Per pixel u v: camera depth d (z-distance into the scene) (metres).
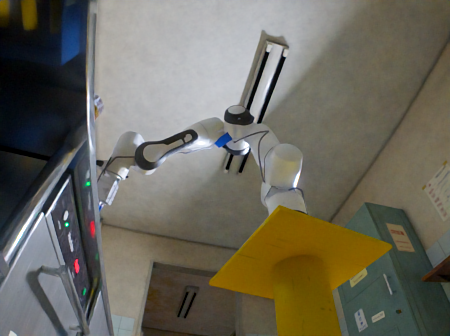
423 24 1.703
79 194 0.642
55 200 0.528
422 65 1.902
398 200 2.097
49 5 0.375
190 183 2.758
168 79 2.084
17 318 0.404
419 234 1.800
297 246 0.603
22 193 0.486
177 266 3.053
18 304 0.407
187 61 1.992
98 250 0.796
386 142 2.381
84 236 0.751
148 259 3.029
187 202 2.930
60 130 0.527
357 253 0.623
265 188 0.922
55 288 0.581
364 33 1.796
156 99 2.193
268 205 0.834
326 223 0.559
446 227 1.580
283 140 2.411
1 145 0.553
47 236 0.507
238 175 2.568
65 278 0.496
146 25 1.824
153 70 2.038
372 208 1.926
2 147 0.556
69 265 0.665
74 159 0.574
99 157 2.579
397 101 2.117
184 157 2.556
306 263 0.606
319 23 1.779
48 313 0.549
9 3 0.367
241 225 3.147
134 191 2.851
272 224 0.555
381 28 1.760
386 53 1.874
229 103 2.203
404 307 1.349
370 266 1.730
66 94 0.477
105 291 0.995
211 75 2.058
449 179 1.630
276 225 0.557
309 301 0.535
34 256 0.458
